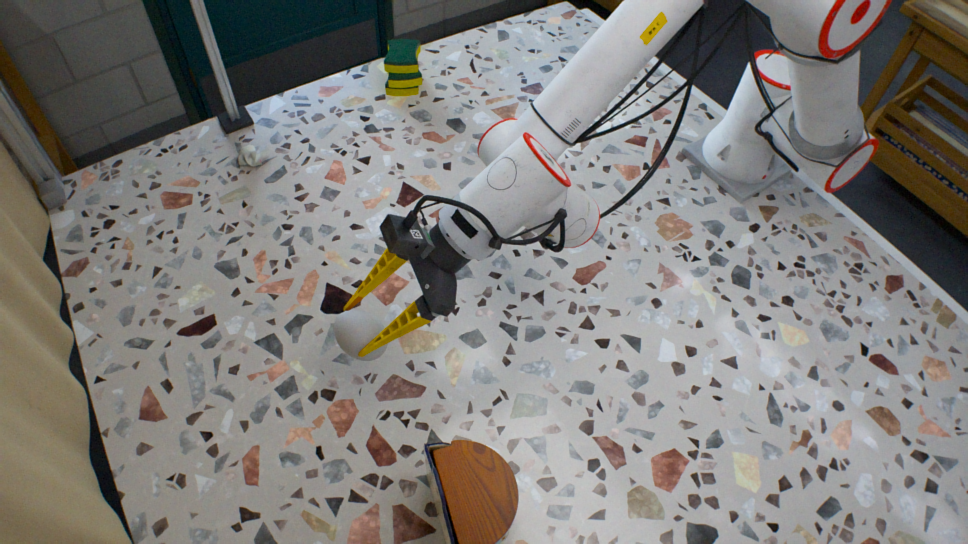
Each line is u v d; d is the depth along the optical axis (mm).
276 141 1123
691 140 1173
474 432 791
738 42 2992
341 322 755
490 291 931
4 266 699
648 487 753
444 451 666
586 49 713
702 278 963
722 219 1045
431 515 723
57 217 989
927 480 759
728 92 2708
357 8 2457
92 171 1061
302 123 1157
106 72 1996
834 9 525
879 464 774
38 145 964
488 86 1250
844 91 709
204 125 1146
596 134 808
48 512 519
